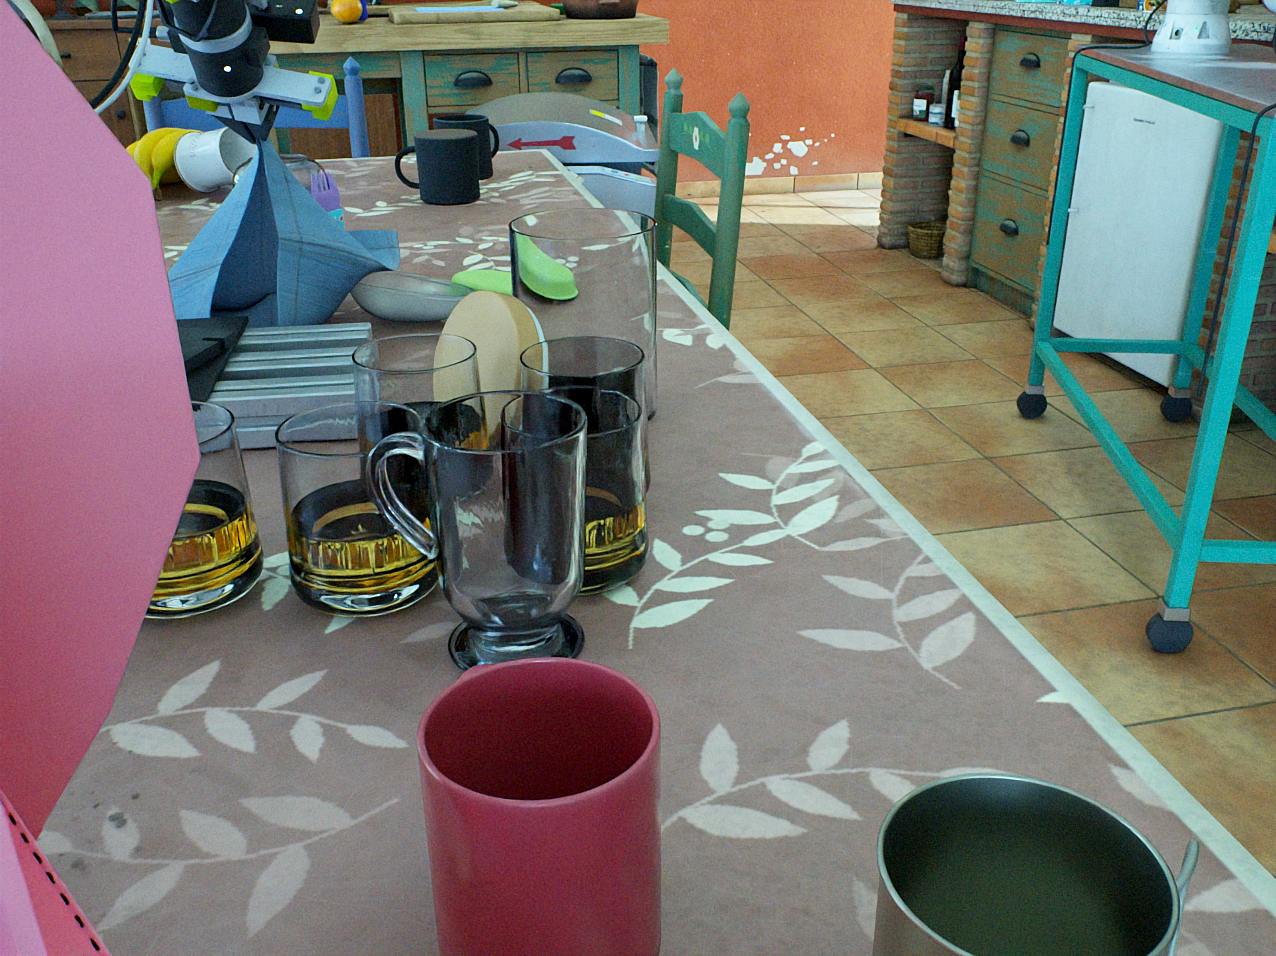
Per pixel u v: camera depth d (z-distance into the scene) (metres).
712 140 1.624
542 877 0.361
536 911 0.367
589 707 0.425
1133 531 2.345
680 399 0.926
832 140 5.509
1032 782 0.367
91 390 0.290
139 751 0.529
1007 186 3.692
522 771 0.439
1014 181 3.653
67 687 0.309
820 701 0.558
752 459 0.814
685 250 4.532
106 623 0.312
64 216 0.274
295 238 1.019
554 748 0.436
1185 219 2.841
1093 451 2.714
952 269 4.017
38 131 0.264
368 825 0.483
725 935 0.428
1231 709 1.802
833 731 0.537
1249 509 2.431
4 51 0.255
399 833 0.479
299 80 0.966
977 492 2.517
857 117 5.491
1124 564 2.221
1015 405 2.988
